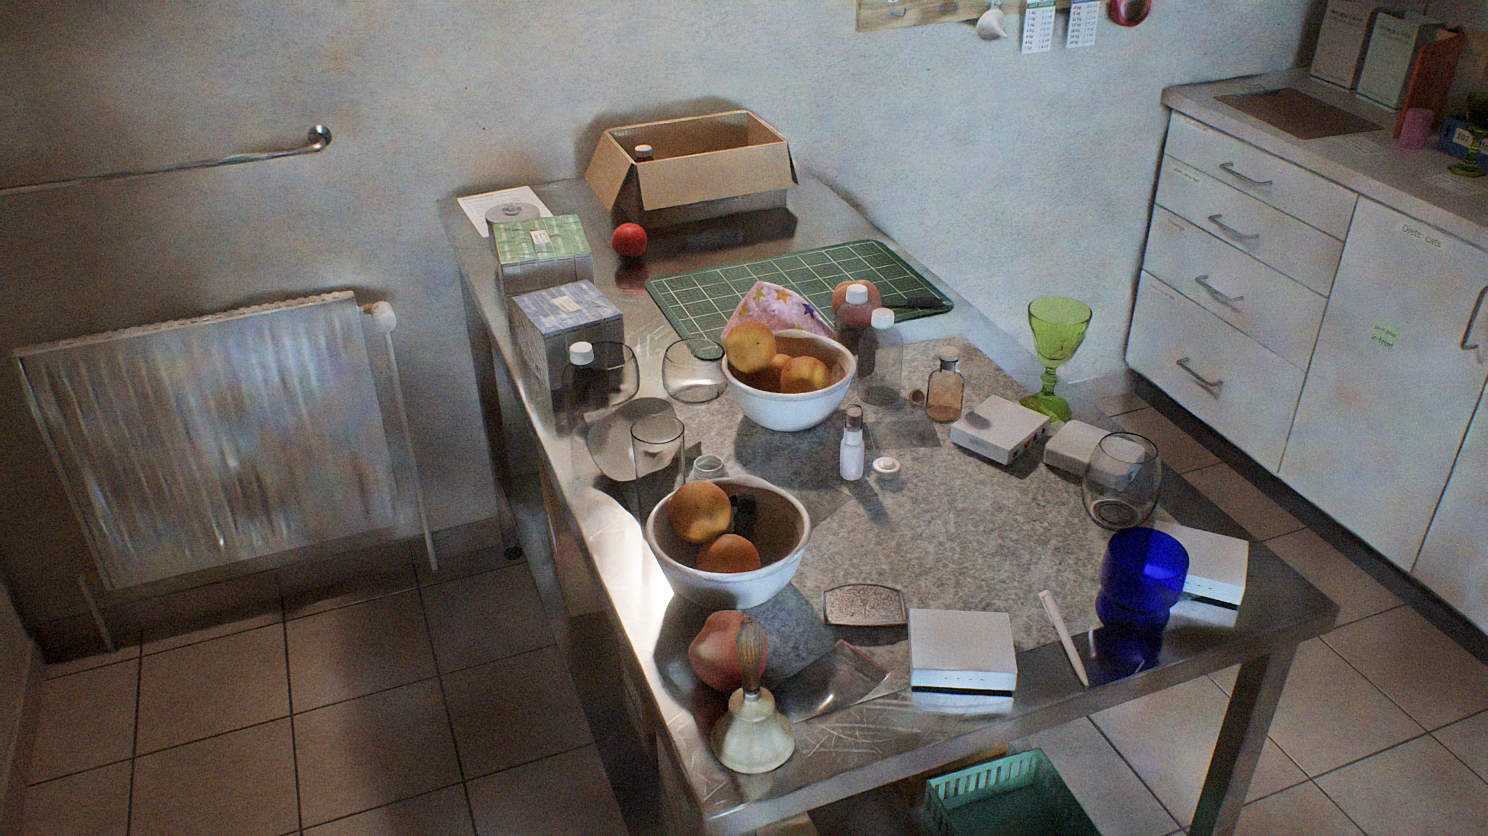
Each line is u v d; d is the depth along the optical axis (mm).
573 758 2242
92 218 2099
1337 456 2596
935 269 2872
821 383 1501
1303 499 2802
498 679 2421
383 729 2310
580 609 2225
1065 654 1209
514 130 2305
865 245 2072
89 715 2349
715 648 1128
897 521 1401
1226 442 3018
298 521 2493
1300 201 2542
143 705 2371
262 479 2423
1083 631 1237
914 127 2641
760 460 1514
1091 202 2946
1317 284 2547
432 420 2569
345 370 2356
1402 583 2572
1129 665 1195
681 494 1269
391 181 2267
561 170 2384
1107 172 2916
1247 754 1398
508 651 2491
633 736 1976
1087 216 2965
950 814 1828
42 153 2015
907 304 1867
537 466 2735
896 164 2674
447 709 2355
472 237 2133
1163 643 1221
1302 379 2646
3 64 1926
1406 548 2468
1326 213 2482
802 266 2002
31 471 2295
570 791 2175
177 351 2210
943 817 1740
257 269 2257
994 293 2982
